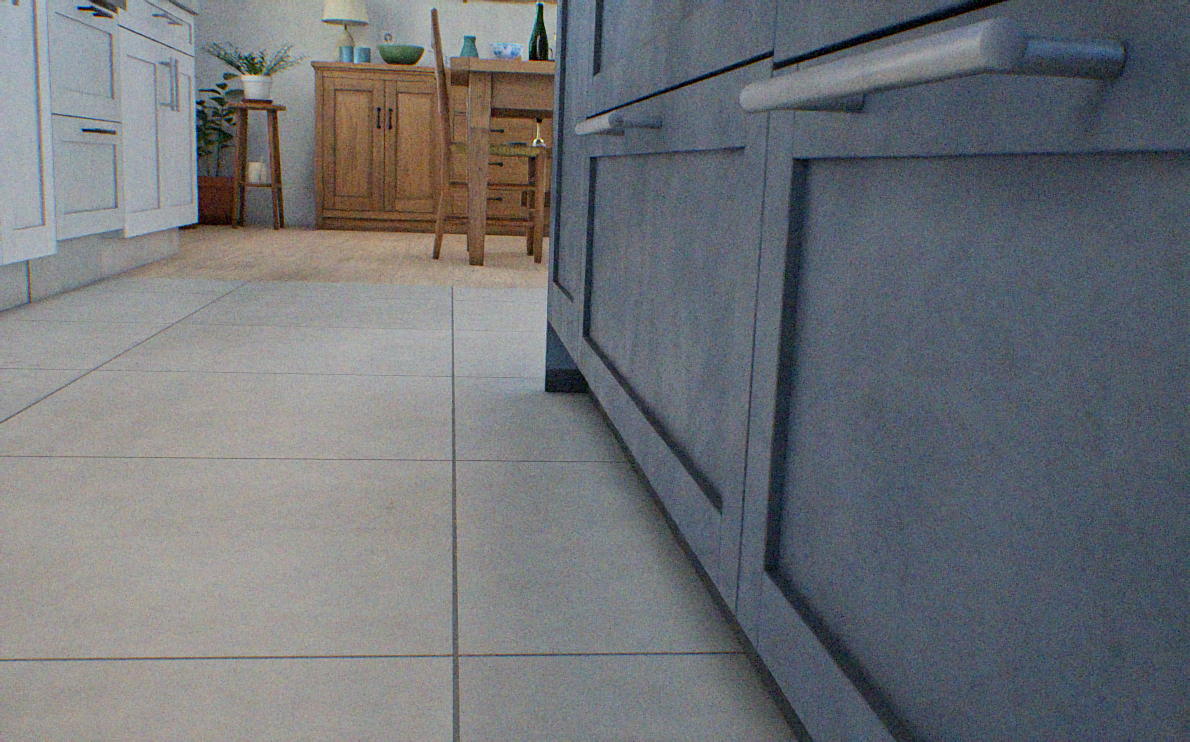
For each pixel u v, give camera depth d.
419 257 4.676
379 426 1.642
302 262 4.237
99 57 3.140
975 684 0.375
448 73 6.193
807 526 0.551
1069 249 0.322
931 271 0.414
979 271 0.377
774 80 0.435
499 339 2.521
